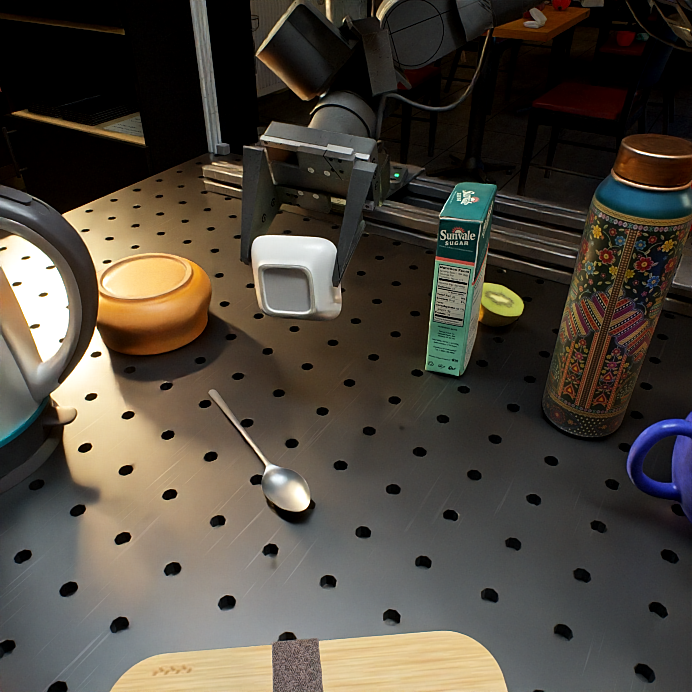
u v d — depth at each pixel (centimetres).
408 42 55.2
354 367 65.7
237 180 100.4
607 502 51.0
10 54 200.2
